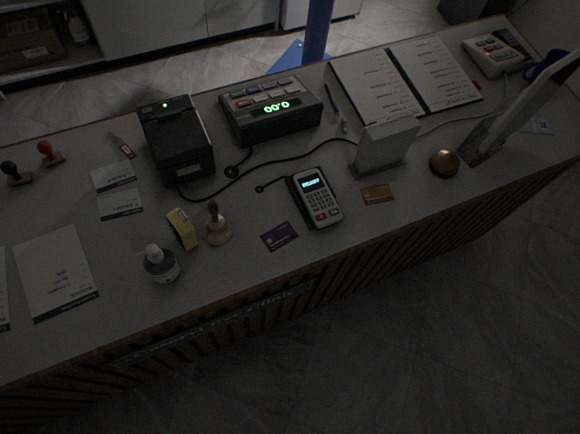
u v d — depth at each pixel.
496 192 1.181
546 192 2.325
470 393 1.820
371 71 1.319
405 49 1.379
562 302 2.047
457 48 1.420
